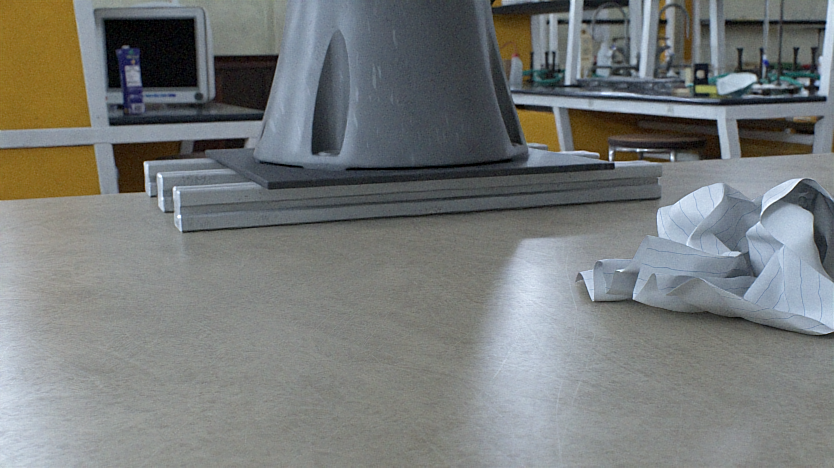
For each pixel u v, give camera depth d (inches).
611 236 27.58
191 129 98.65
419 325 18.74
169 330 18.65
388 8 31.65
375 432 13.44
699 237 19.75
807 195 19.55
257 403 14.63
